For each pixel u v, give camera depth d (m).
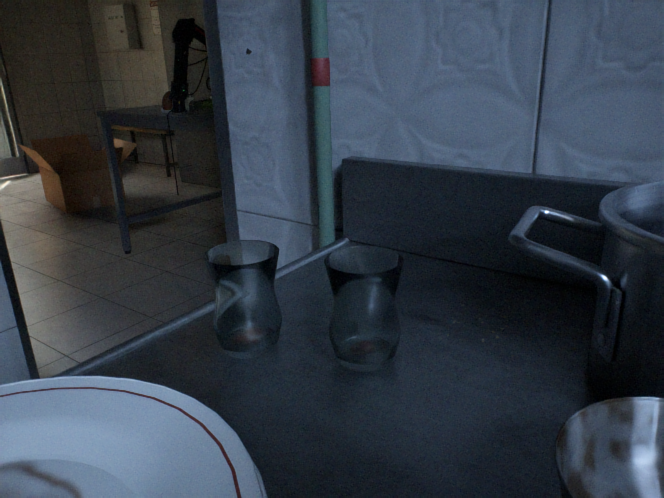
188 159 5.018
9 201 4.674
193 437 0.271
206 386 0.376
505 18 0.504
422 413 0.340
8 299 1.754
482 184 0.533
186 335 0.446
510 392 0.358
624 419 0.271
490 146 0.547
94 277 2.971
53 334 2.365
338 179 0.673
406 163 0.586
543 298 0.490
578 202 0.485
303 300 0.502
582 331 0.431
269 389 0.370
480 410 0.341
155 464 0.261
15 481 0.267
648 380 0.298
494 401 0.349
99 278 2.955
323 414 0.342
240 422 0.338
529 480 0.285
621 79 0.463
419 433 0.322
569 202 0.489
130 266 3.112
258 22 0.677
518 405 0.345
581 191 0.481
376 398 0.356
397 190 0.593
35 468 0.275
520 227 0.354
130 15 5.516
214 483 0.242
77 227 3.879
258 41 0.685
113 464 0.273
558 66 0.489
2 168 5.582
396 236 0.612
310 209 0.715
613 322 0.316
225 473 0.246
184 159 5.052
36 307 2.631
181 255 3.258
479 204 0.541
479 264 0.560
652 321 0.291
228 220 0.817
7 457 0.282
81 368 0.395
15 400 0.305
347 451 0.310
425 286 0.523
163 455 0.263
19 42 5.505
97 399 0.304
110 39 5.700
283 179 0.729
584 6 0.464
